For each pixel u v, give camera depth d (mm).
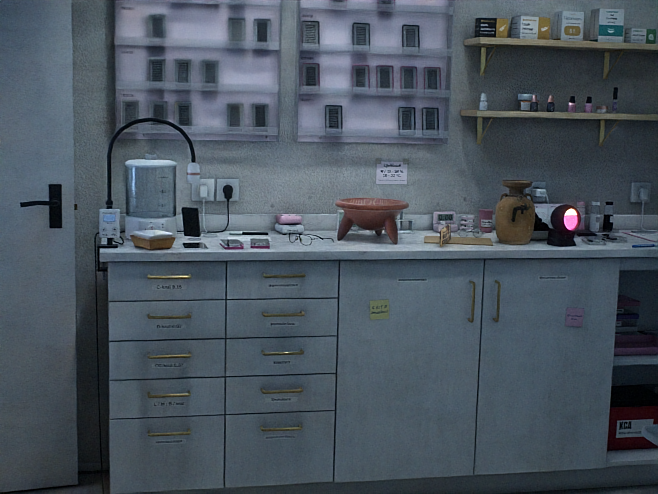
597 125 3824
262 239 3379
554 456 3458
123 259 3043
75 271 3511
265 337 3191
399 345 3279
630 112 3844
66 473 3456
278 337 3196
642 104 3849
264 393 3173
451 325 3305
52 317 3359
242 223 3589
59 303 3360
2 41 3173
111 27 3409
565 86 3774
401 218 3659
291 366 3215
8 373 3338
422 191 3724
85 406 3593
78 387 3577
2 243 3267
